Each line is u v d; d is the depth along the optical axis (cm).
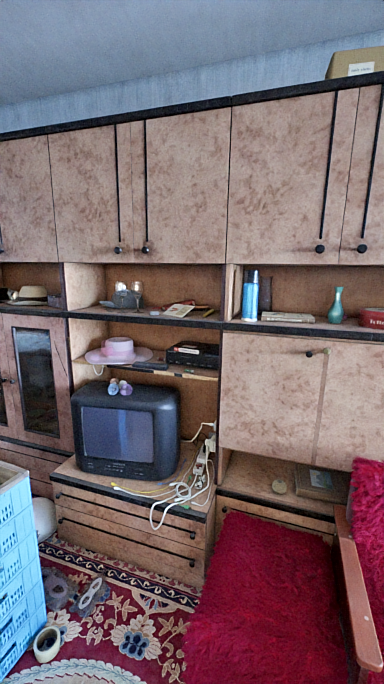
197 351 157.9
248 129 118.1
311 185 115.5
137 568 162.0
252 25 130.1
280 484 153.8
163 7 121.9
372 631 86.4
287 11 122.9
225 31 133.6
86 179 144.2
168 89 163.3
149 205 137.3
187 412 200.9
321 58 139.8
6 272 223.5
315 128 111.2
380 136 105.7
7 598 115.3
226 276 135.3
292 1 118.3
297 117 112.2
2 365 189.7
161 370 158.1
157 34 135.9
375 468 118.5
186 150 127.1
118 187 139.8
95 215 146.9
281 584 115.9
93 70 161.3
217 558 128.9
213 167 125.2
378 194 109.5
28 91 181.5
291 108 112.2
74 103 181.6
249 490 157.4
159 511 149.1
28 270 216.7
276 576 118.9
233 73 152.1
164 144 129.4
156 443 157.7
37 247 161.7
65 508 170.5
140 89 167.9
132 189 138.2
